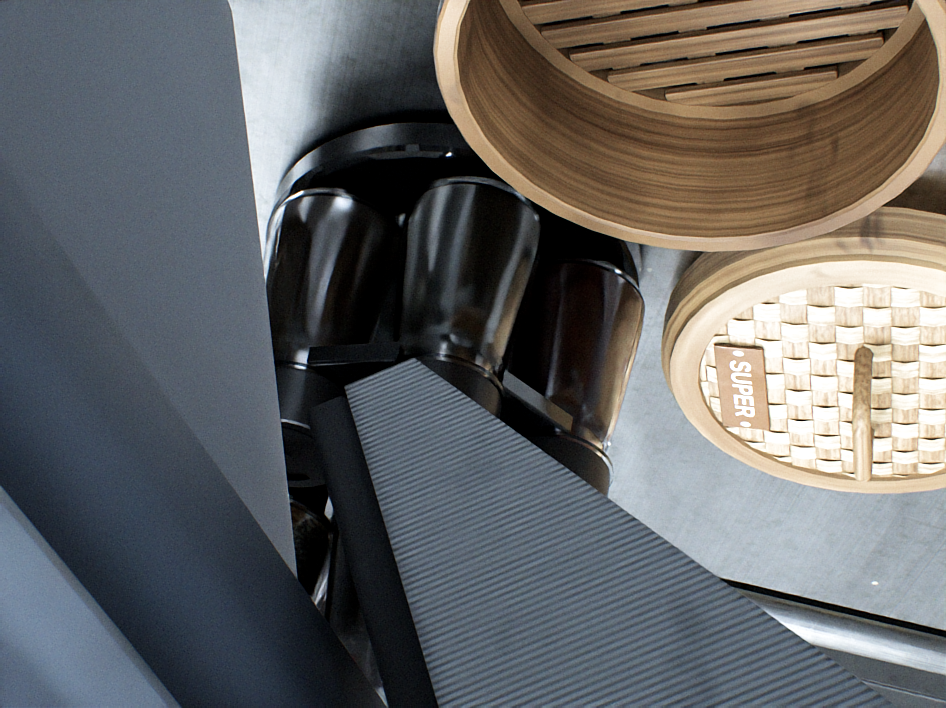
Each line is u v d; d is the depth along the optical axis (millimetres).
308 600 79
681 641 67
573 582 71
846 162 624
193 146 147
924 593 901
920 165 591
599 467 665
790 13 622
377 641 75
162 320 120
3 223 66
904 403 737
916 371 722
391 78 688
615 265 723
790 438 768
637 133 657
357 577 78
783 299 705
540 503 76
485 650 70
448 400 84
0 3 125
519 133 628
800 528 874
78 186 120
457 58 586
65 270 70
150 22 154
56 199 114
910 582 895
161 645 69
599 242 714
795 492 853
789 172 638
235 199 150
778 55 637
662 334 779
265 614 75
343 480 83
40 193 112
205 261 135
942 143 583
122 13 149
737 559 902
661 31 636
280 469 128
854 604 918
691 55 642
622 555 72
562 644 69
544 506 75
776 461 783
